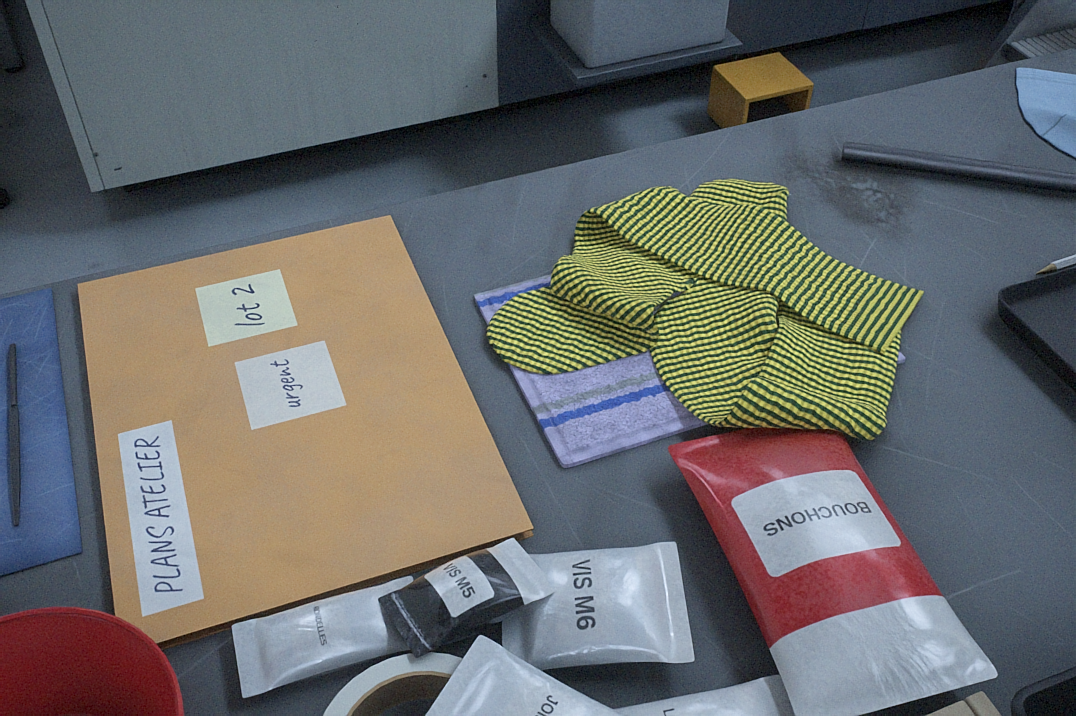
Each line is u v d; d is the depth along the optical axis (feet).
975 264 2.685
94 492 2.180
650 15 6.740
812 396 2.175
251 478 2.173
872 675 1.799
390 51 7.096
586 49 6.771
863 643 1.815
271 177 7.757
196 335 2.468
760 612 1.886
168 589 1.988
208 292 2.573
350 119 7.322
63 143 8.066
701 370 2.388
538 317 2.511
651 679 1.888
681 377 2.372
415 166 7.853
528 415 2.328
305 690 1.873
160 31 6.450
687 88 8.611
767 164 2.990
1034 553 2.074
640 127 8.213
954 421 2.315
